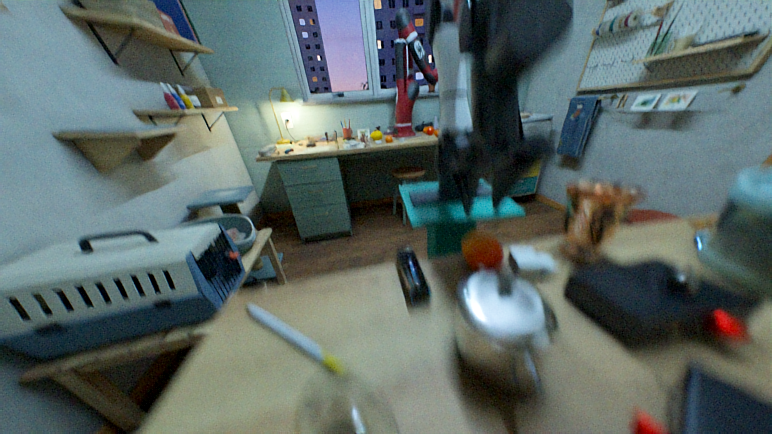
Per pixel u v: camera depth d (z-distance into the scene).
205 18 1.821
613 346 0.285
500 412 0.233
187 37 1.563
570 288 0.334
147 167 1.262
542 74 2.270
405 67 1.721
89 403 0.907
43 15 1.044
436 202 0.556
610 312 0.291
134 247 0.820
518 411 0.234
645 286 0.303
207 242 0.871
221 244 1.030
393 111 2.294
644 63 1.568
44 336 0.772
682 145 1.471
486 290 0.244
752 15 1.252
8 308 0.732
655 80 1.523
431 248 0.653
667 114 1.512
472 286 0.256
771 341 0.294
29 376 0.794
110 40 1.256
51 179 0.924
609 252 0.428
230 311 0.367
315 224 1.968
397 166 2.548
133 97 1.282
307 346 0.295
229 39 1.882
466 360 0.256
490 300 0.233
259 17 1.857
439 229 0.575
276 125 2.171
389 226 2.233
